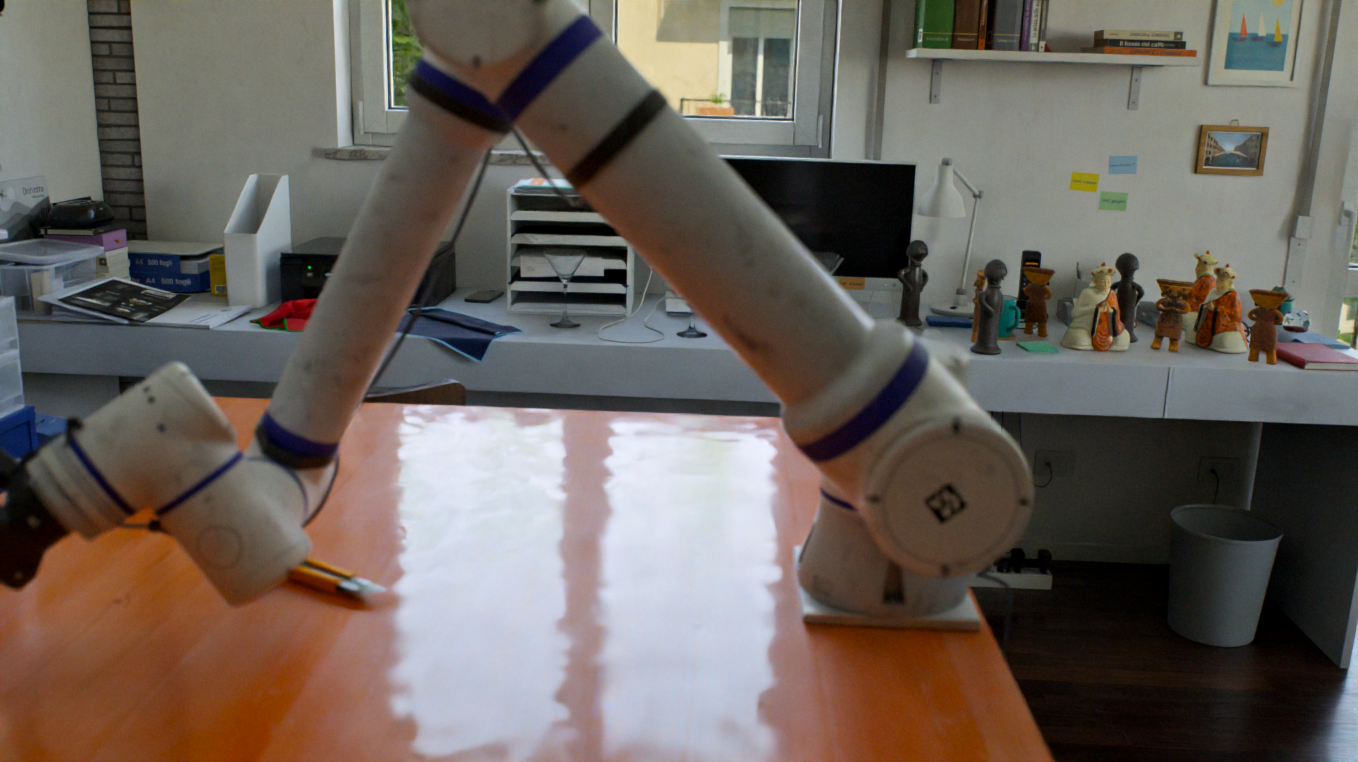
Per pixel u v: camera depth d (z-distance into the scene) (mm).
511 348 2825
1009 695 1194
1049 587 3384
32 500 1111
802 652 1272
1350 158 3391
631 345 2813
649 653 1260
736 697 1176
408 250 1230
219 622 1300
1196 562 3036
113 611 1318
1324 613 3048
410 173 1206
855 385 1094
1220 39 3222
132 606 1332
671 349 2806
